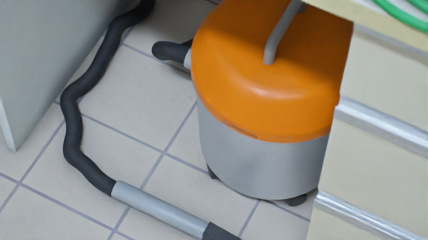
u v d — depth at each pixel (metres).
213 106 1.566
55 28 1.803
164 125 1.911
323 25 1.583
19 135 1.850
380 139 1.216
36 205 1.809
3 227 1.783
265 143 1.571
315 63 1.541
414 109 1.136
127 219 1.798
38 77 1.823
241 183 1.732
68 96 1.905
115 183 1.804
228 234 1.754
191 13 2.065
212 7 2.076
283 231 1.793
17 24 1.658
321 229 1.473
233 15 1.591
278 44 1.557
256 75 1.527
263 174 1.676
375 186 1.306
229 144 1.636
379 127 1.190
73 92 1.914
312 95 1.517
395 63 1.089
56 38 1.825
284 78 1.525
